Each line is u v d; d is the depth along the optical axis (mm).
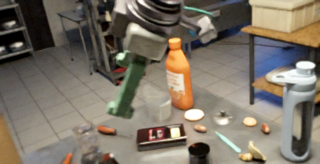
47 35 5330
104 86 3609
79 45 5335
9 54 4642
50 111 3203
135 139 973
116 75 3528
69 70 4255
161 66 3955
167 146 911
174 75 1053
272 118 2571
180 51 1037
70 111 3146
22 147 2653
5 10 4863
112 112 410
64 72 4209
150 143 900
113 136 1004
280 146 853
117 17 357
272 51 3939
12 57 5120
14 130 2939
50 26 5326
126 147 940
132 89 385
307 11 2311
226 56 3984
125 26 365
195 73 3616
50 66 4513
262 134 913
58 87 3758
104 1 3335
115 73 3650
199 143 831
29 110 3286
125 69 3700
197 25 396
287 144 778
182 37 3889
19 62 4883
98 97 3360
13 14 4942
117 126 1057
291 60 3605
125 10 357
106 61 3583
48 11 5236
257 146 866
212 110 1073
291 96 716
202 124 1001
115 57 4015
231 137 919
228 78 3380
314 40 2075
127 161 878
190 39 3966
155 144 903
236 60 3819
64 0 5330
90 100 3318
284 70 2648
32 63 4754
